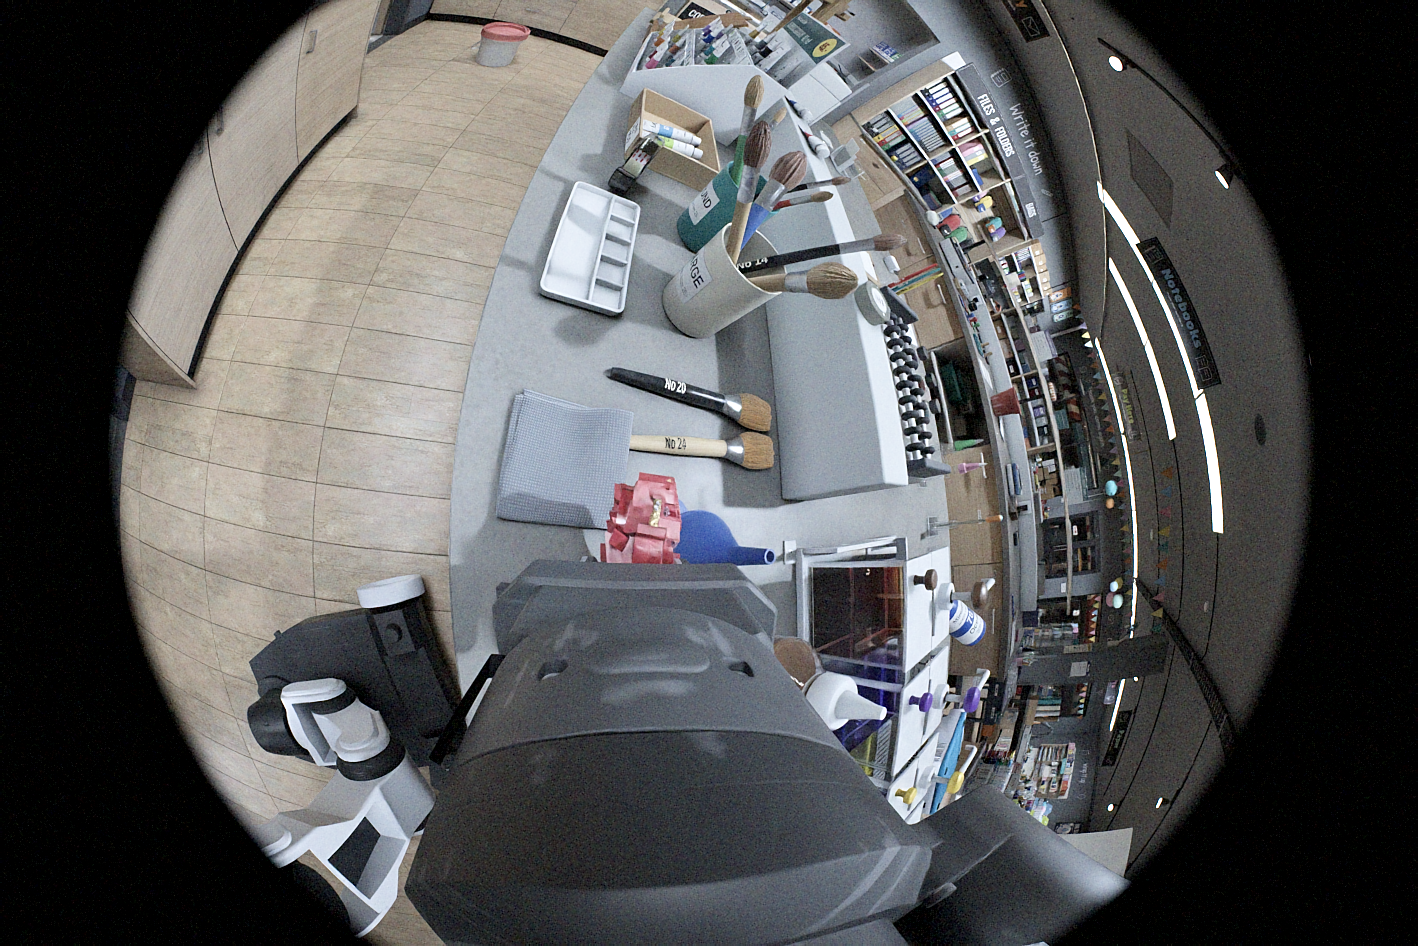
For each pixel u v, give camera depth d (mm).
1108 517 5001
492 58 1014
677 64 373
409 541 798
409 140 830
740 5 2554
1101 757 2495
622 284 338
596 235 335
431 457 886
